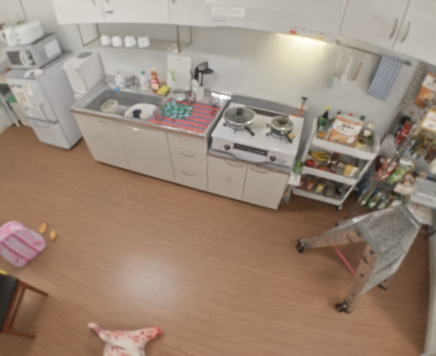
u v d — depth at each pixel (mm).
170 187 2505
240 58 1820
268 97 2016
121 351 1410
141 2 1309
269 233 2200
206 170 2139
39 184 2502
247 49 1744
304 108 1968
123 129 2062
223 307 1795
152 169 2392
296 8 981
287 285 1901
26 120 3039
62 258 1997
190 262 2028
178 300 1825
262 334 1658
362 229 1373
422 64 1317
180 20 1351
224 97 2120
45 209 2307
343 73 1636
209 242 2144
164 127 1869
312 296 1835
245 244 2134
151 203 2384
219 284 1913
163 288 1883
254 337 1645
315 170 1993
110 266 1980
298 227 2235
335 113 1915
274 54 1709
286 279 1933
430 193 1860
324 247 2106
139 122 1910
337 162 2058
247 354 1563
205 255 2069
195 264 2017
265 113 1984
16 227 1726
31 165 2676
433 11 835
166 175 2394
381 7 942
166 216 2299
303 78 1782
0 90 2790
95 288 1851
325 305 1782
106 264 1989
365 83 1628
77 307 1738
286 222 2269
